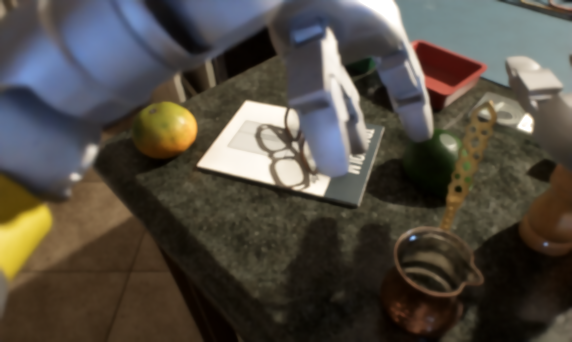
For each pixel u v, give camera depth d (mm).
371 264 403
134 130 497
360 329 356
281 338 360
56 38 165
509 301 370
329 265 404
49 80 170
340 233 432
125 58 171
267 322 371
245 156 517
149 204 484
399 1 861
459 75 634
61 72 169
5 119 181
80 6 164
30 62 166
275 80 657
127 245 1529
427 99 316
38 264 1481
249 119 574
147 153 501
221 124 577
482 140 333
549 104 308
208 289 408
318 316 366
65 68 168
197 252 431
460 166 340
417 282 386
